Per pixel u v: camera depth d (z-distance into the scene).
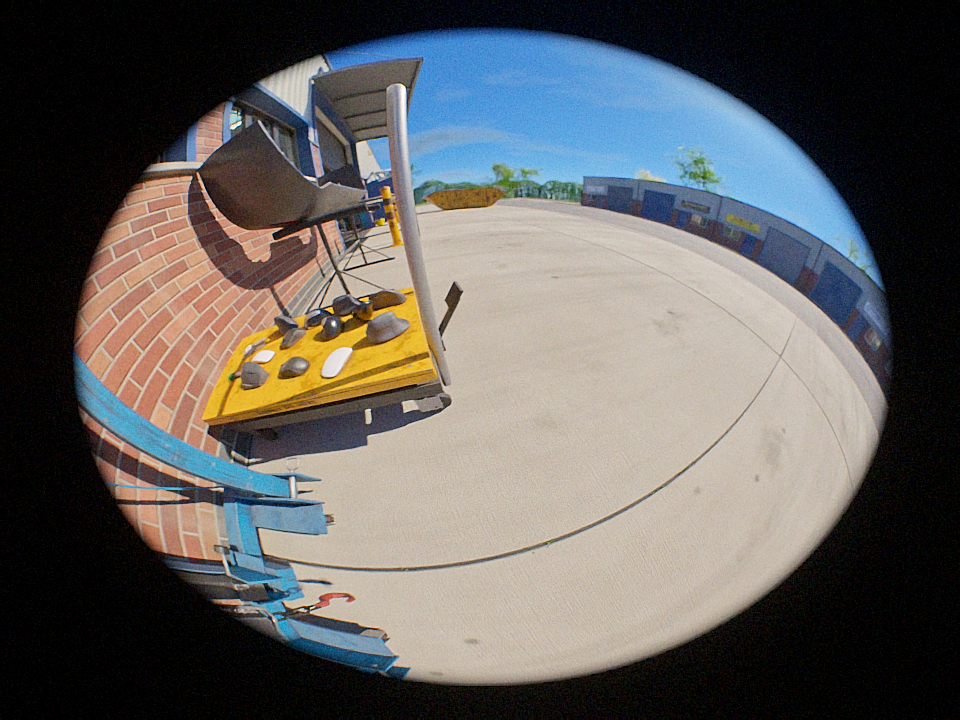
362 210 0.867
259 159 0.229
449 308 0.597
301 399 0.410
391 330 0.526
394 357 0.491
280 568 0.143
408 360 0.481
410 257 0.301
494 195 7.902
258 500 0.289
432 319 0.411
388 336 0.524
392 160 0.167
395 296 0.650
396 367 0.467
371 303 0.566
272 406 0.394
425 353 0.496
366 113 1.383
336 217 0.841
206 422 0.336
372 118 1.710
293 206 0.586
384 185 5.202
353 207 0.829
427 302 0.377
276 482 0.308
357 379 0.444
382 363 0.478
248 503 0.285
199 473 0.126
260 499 0.268
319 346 0.542
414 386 0.551
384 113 1.605
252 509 0.278
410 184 0.208
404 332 0.559
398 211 0.238
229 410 0.362
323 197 0.706
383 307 0.667
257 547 0.179
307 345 0.550
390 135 0.131
